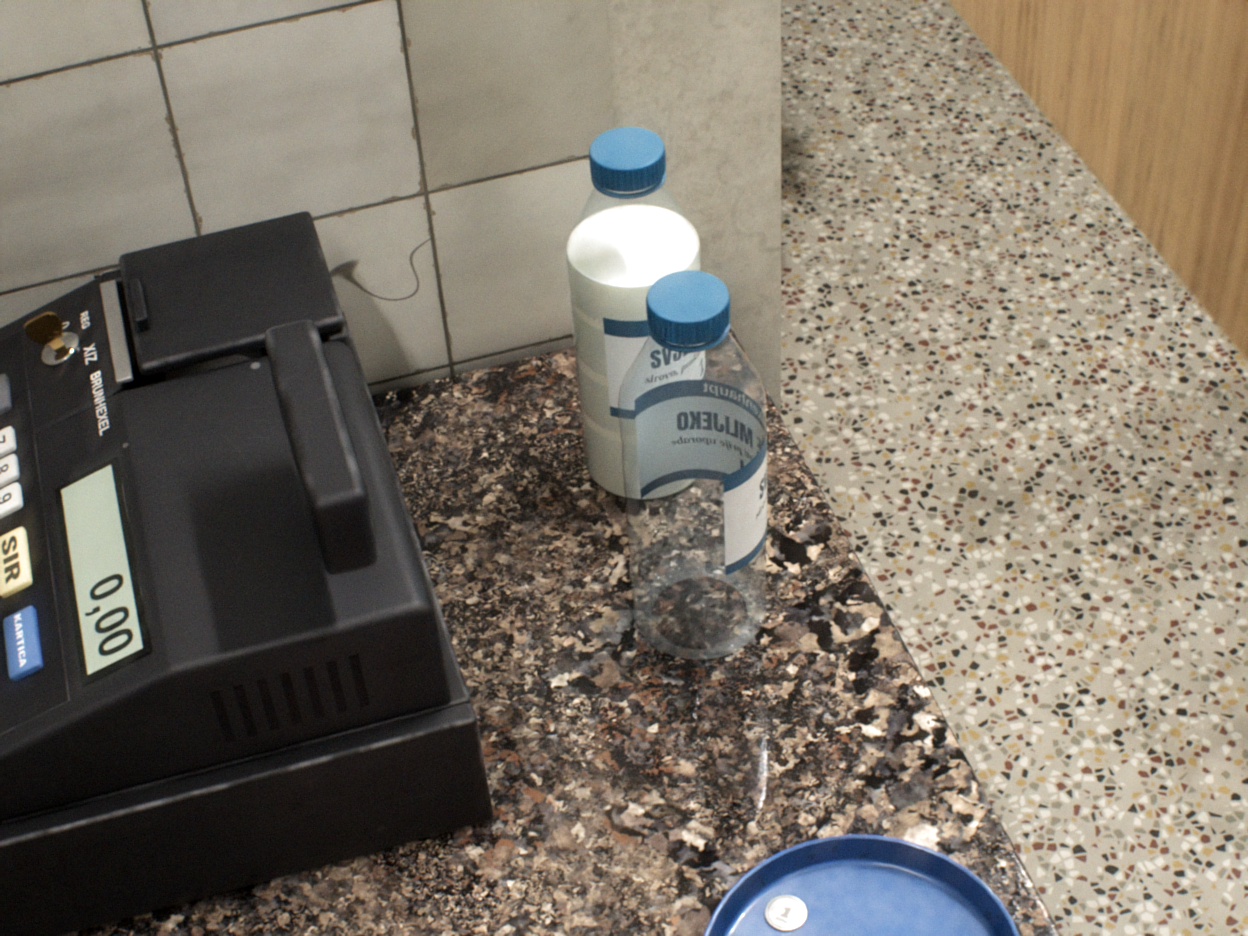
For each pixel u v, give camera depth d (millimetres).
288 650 976
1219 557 2429
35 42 1129
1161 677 2298
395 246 1309
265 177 1242
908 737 1137
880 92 3196
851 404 2664
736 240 1404
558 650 1199
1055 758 2223
